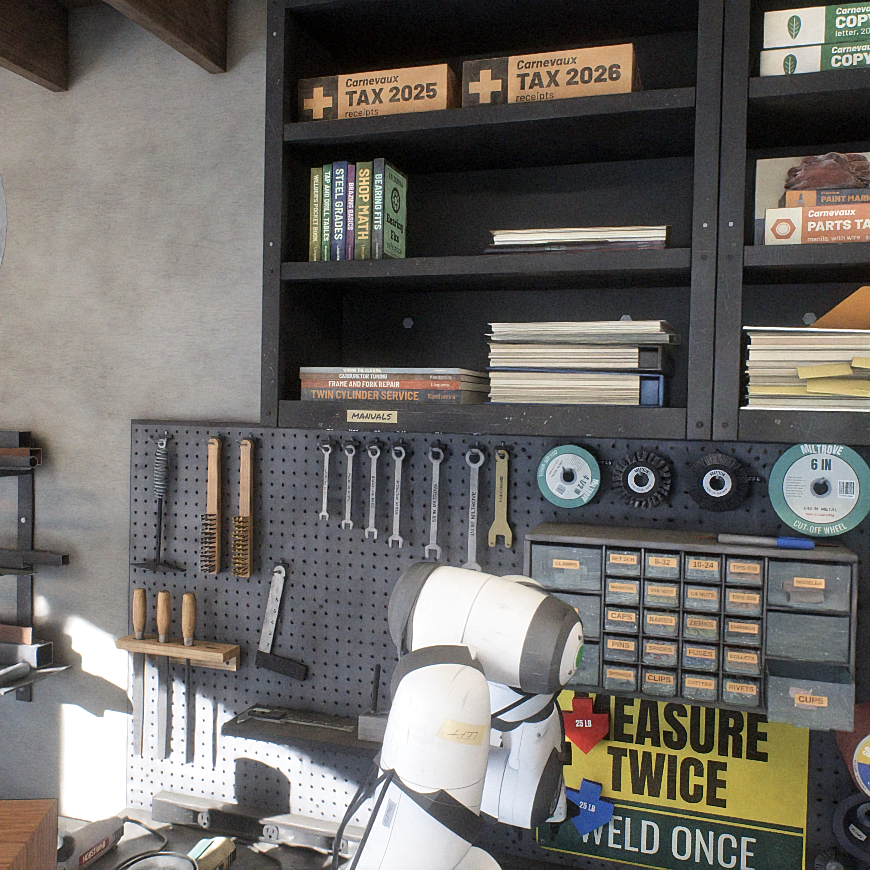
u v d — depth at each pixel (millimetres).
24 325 1976
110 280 1900
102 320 1909
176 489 1832
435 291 1626
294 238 1495
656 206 1509
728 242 1188
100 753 1928
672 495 1515
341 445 1654
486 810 1173
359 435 1699
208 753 1817
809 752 1452
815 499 1343
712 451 1493
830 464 1339
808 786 1453
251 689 1783
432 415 1327
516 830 1429
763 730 1471
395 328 1664
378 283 1537
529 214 1579
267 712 1699
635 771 1539
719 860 1497
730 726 1488
